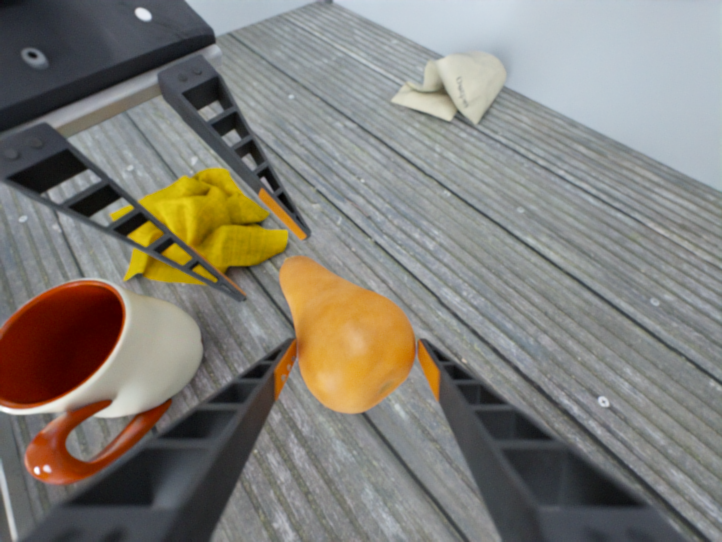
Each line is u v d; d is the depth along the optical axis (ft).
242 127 0.483
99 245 1.115
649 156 1.367
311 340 0.423
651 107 1.259
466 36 1.663
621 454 0.776
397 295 1.009
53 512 0.169
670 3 1.053
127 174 1.309
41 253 1.097
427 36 1.844
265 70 1.756
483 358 0.902
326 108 1.561
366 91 1.643
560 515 0.169
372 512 0.716
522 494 0.182
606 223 1.168
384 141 1.424
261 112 1.543
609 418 0.819
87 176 1.303
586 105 1.431
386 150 1.390
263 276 1.047
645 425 0.810
